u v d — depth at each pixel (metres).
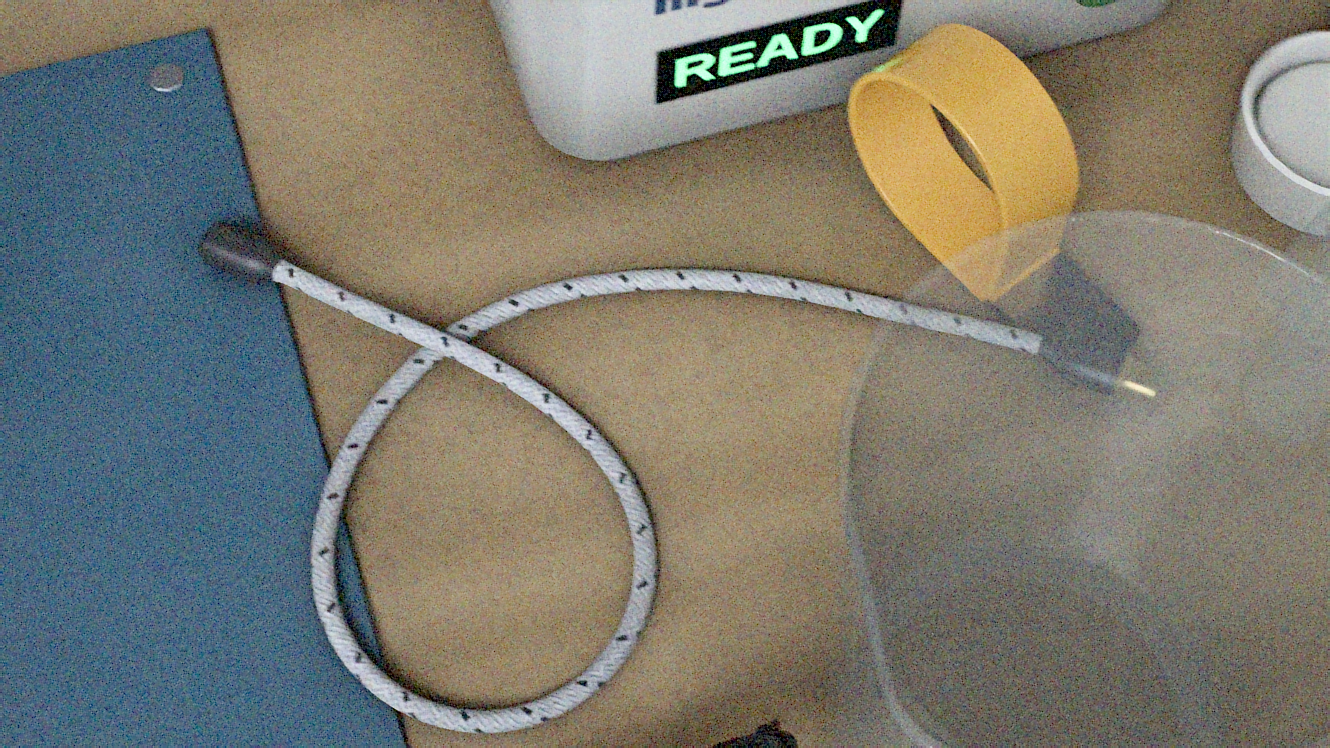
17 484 0.565
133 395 0.578
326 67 0.634
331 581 0.550
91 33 0.637
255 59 0.635
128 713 0.537
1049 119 0.566
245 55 0.635
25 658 0.543
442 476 0.573
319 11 0.644
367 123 0.625
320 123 0.625
